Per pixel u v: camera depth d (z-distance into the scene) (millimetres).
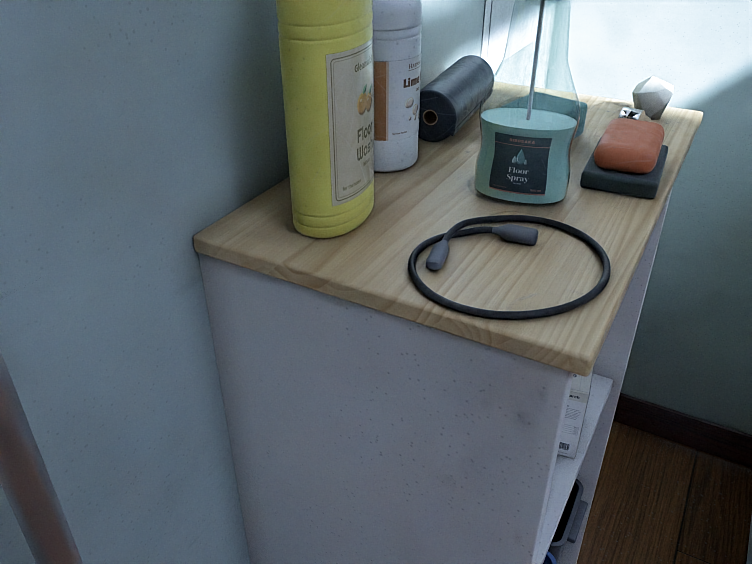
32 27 367
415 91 595
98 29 404
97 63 409
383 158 613
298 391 557
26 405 429
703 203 1270
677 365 1459
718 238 1287
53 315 429
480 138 697
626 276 471
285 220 545
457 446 494
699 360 1428
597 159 581
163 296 515
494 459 481
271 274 499
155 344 521
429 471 523
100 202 439
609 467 1478
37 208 399
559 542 988
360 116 488
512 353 423
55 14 377
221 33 495
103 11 403
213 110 509
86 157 420
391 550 601
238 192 562
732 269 1302
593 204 567
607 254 497
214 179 531
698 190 1263
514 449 466
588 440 873
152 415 540
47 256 414
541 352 410
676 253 1342
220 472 650
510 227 506
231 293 540
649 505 1392
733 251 1285
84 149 417
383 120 593
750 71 1130
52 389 444
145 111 452
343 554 645
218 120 517
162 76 457
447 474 514
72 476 480
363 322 481
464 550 549
